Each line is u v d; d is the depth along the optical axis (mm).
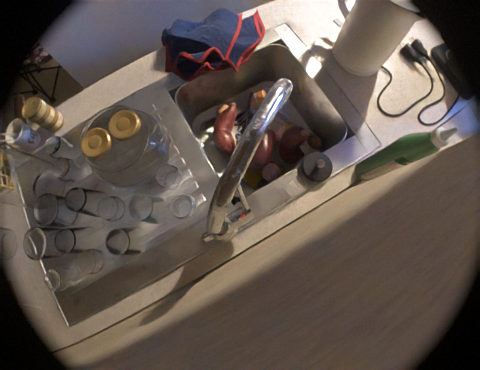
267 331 107
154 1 610
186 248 514
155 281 502
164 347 163
